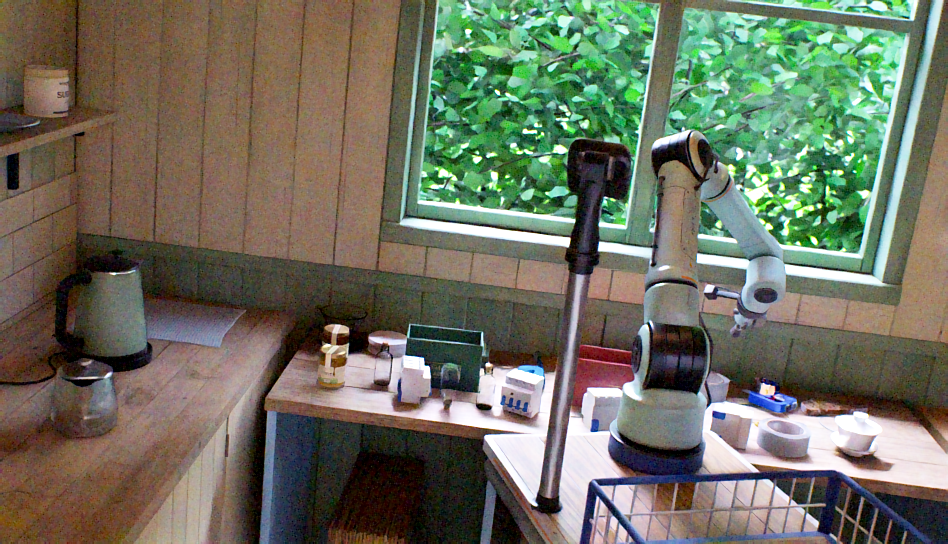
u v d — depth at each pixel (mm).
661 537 1631
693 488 1807
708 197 2118
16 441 1900
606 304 2682
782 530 1665
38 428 1959
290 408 2285
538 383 2327
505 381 2345
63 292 2171
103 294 2219
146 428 2009
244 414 2407
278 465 2412
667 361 1809
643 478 1554
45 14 2447
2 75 2283
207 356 2395
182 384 2228
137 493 1770
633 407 1849
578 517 1664
